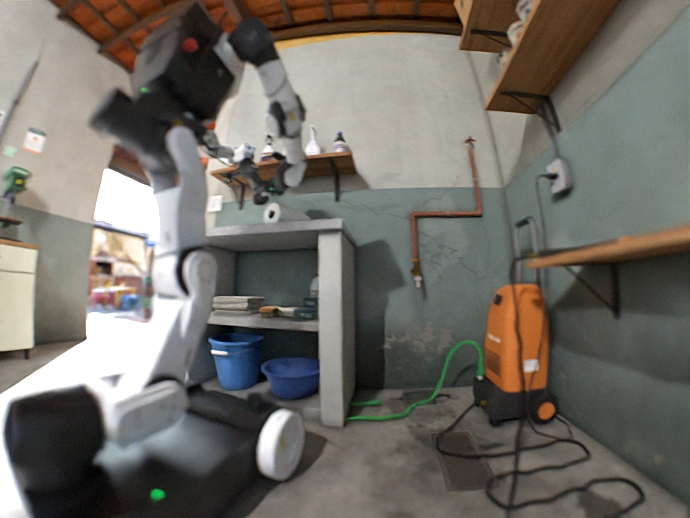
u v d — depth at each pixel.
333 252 0.935
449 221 1.304
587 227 0.653
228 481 0.398
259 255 1.415
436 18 1.464
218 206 1.493
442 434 0.740
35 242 1.118
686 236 0.192
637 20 0.273
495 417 0.746
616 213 0.520
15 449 0.127
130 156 2.983
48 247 1.235
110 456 0.306
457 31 1.430
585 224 0.662
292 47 1.640
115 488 0.236
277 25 1.597
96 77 1.423
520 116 0.987
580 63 0.529
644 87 0.335
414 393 1.145
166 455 0.372
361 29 1.542
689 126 0.248
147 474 0.300
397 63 1.490
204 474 0.347
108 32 1.282
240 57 0.573
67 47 1.028
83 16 0.989
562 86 0.651
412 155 1.380
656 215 0.382
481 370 0.936
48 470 0.158
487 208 1.286
